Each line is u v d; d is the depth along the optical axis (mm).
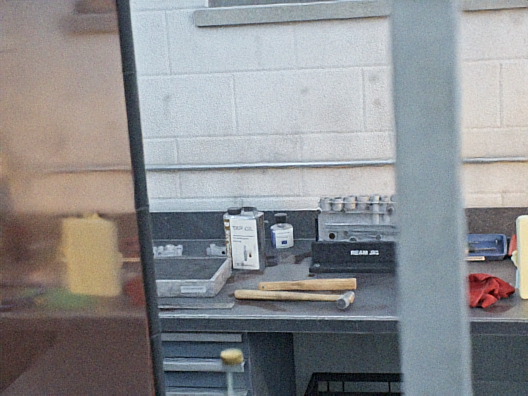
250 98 3804
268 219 3870
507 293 3157
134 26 3834
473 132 3669
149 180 3951
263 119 3811
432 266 762
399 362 3905
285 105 3783
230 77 3802
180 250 3777
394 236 3499
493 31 3583
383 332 3076
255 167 3834
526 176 3665
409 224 758
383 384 3936
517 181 3675
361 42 3680
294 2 3742
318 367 3975
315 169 3811
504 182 3684
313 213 3830
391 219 3488
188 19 3787
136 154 1852
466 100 3650
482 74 3621
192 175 3912
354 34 3679
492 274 3355
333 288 3311
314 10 3664
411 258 763
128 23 1807
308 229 3847
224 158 3872
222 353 1307
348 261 3512
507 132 3646
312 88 3750
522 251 3093
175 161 3914
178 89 3851
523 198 3683
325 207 3516
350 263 3503
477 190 3709
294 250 3740
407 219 758
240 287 3400
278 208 3871
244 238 3524
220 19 3738
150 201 3969
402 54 733
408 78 736
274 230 3753
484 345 3825
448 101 734
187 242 3928
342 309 3146
